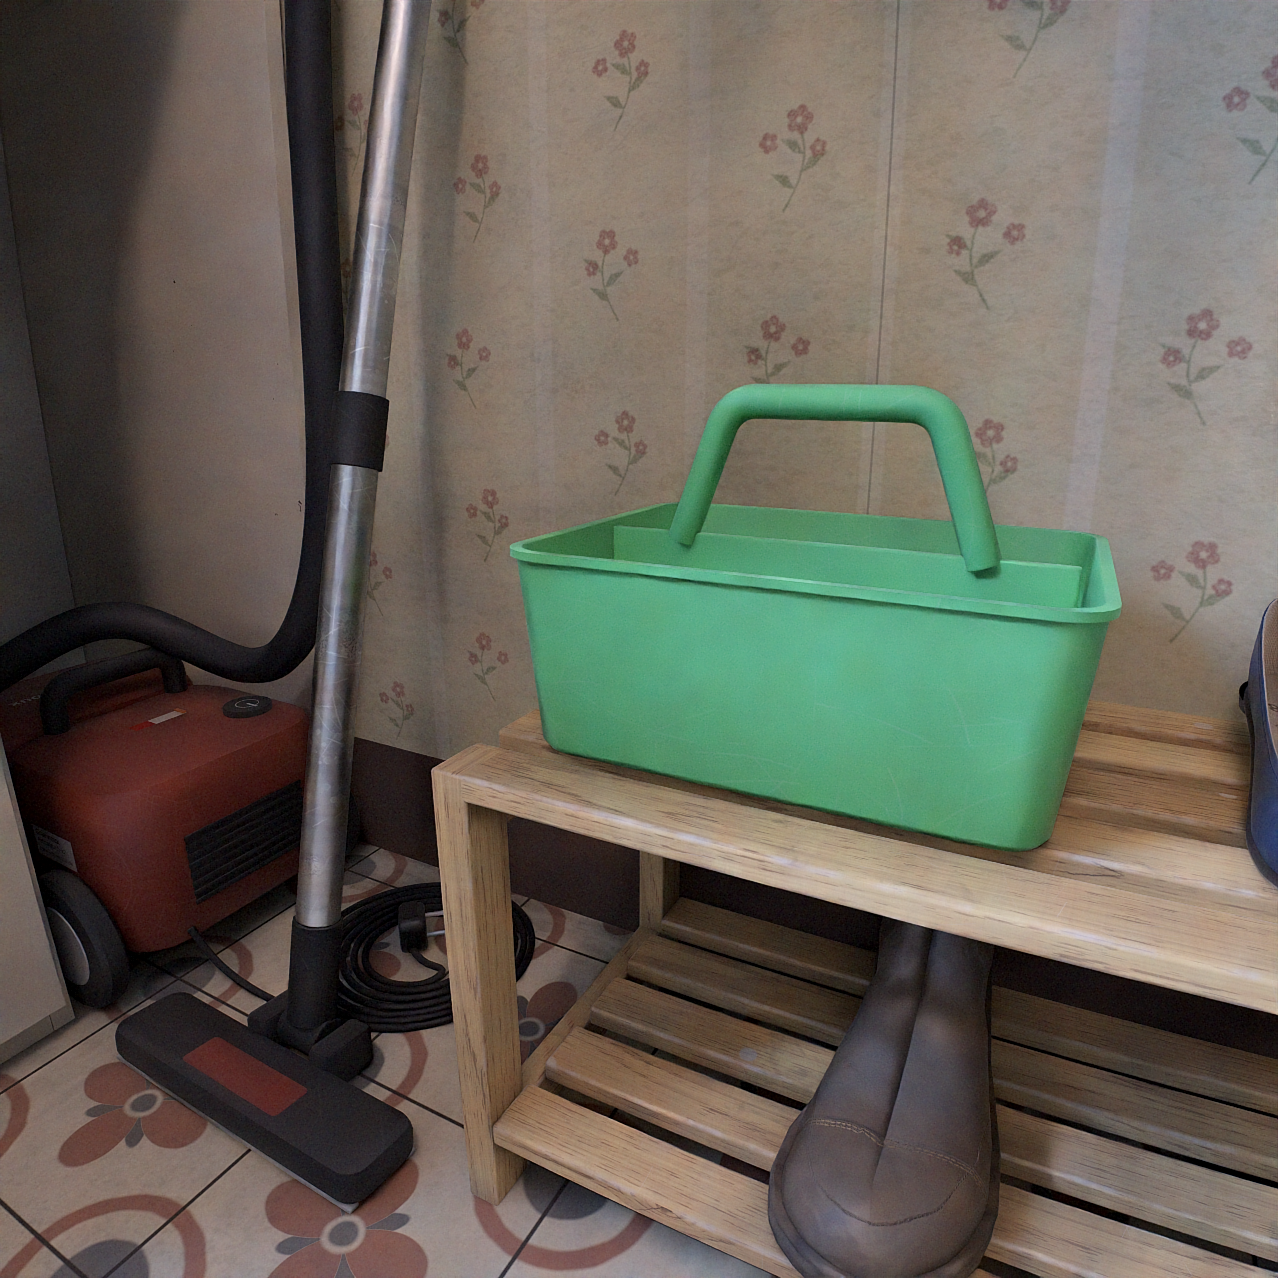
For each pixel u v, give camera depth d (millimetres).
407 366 725
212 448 839
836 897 333
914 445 548
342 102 686
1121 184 456
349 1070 588
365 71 668
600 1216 495
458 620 772
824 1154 407
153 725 732
